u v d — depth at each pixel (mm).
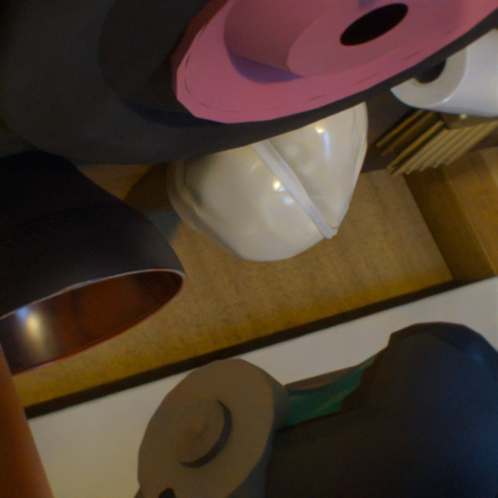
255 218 521
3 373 187
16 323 546
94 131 384
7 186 475
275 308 720
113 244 459
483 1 398
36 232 452
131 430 588
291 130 467
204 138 434
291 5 335
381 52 383
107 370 641
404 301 779
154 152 424
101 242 456
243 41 357
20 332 547
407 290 785
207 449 59
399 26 368
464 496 54
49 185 477
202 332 685
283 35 344
